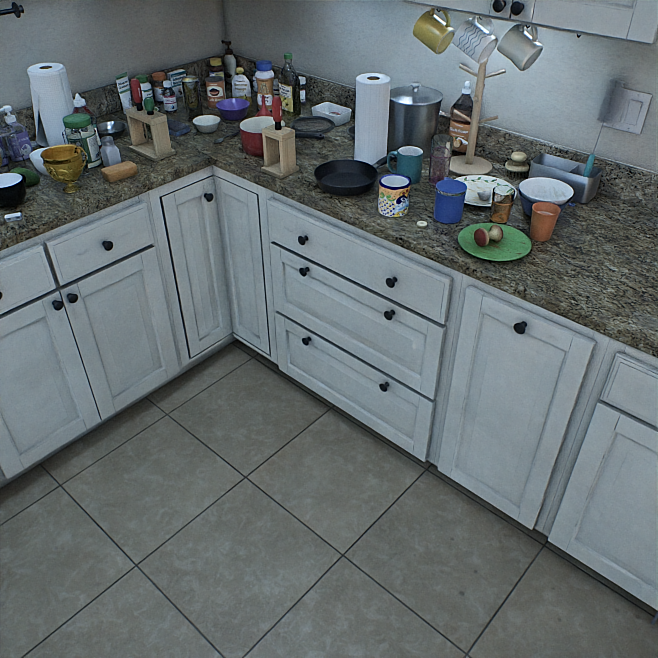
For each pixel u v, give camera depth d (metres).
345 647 1.781
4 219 1.851
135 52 2.523
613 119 1.849
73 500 2.172
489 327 1.686
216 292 2.519
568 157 1.986
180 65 2.692
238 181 2.166
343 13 2.331
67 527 2.088
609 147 1.907
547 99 1.966
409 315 1.869
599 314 1.485
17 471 2.118
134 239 2.081
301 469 2.274
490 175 2.076
